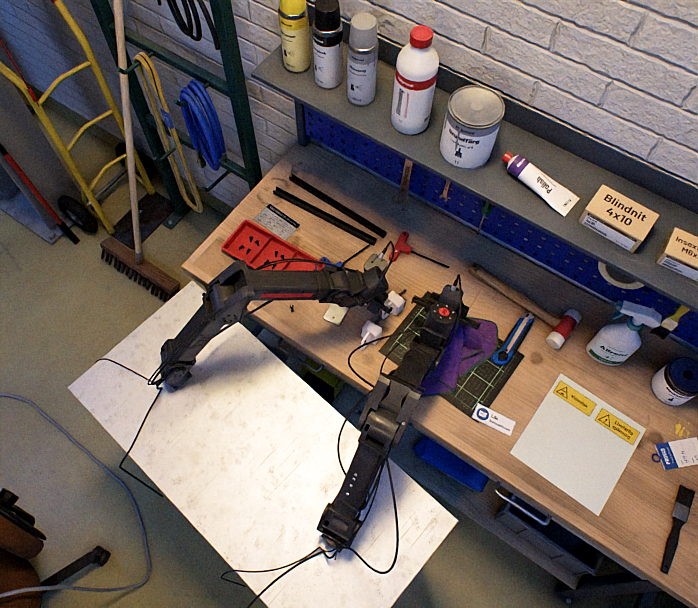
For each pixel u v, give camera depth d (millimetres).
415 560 1369
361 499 1243
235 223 1791
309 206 1812
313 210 1807
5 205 2850
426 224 1787
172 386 1547
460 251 1745
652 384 1551
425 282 1699
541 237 1569
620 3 1060
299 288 1318
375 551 1378
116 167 2969
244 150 1997
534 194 1297
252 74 1463
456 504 2058
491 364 1584
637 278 1208
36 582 1726
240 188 2529
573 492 1439
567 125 1319
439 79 1414
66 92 2869
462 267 1721
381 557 1372
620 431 1504
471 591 2117
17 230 2804
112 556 2171
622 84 1172
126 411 1528
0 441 2360
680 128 1169
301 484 1446
